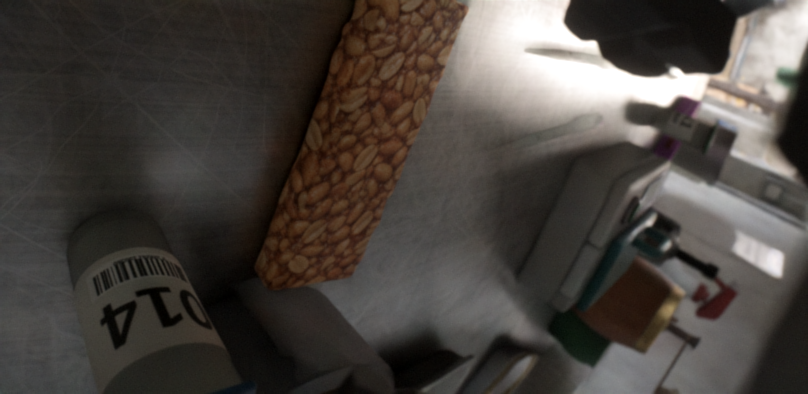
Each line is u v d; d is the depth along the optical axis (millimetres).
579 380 523
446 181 215
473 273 277
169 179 127
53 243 110
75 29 101
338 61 145
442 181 213
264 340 137
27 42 95
